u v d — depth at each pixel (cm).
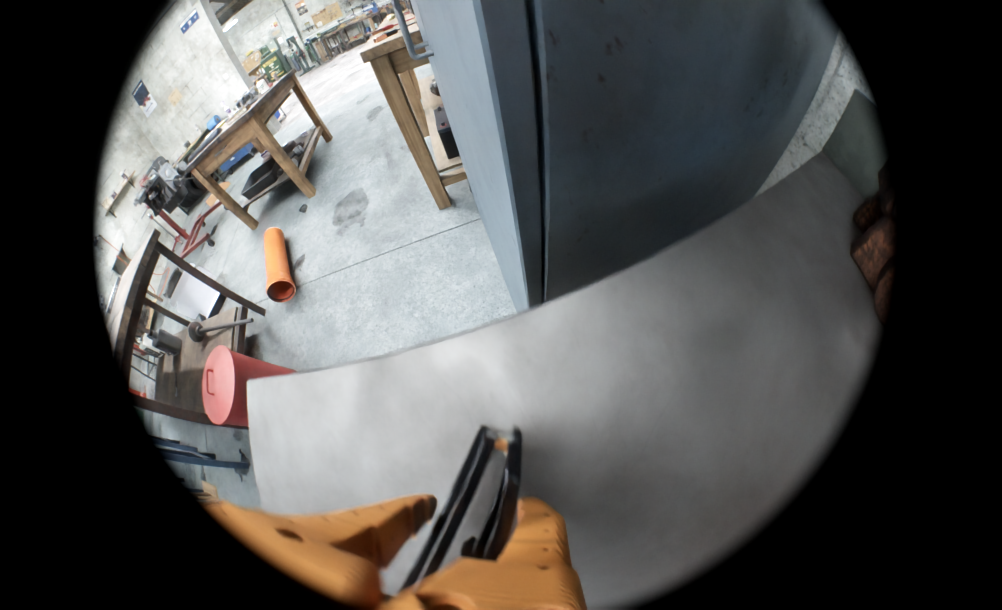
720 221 12.6
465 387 10.3
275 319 112.5
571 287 27.5
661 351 9.6
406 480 7.8
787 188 12.6
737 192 25.0
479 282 109.5
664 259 12.1
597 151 12.3
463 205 135.9
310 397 10.4
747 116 13.3
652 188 16.9
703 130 13.3
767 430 5.5
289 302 117.9
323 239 140.6
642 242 24.6
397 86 79.9
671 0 6.2
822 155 13.7
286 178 155.3
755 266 10.4
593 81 9.0
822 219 10.3
